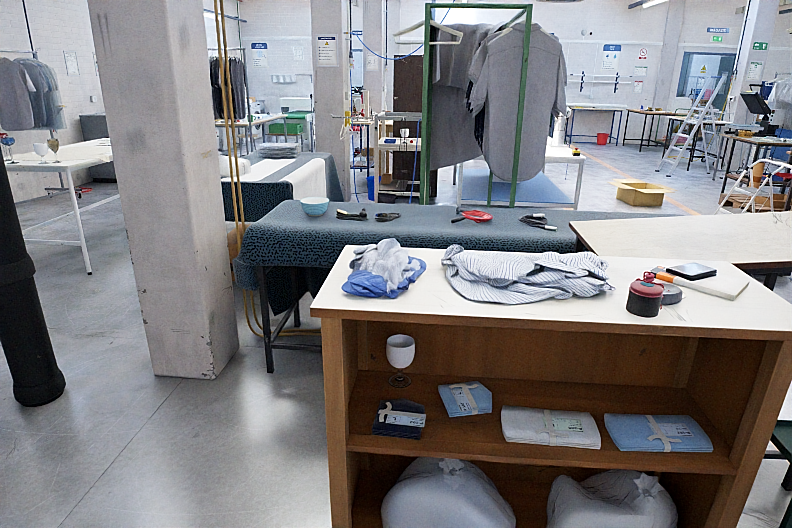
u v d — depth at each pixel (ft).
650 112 34.011
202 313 7.685
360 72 53.110
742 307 3.717
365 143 29.897
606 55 37.735
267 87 40.956
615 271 4.398
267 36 39.524
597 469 5.546
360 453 5.651
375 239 7.196
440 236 7.172
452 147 14.452
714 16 36.038
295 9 38.620
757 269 5.021
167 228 7.225
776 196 19.224
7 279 6.621
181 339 7.896
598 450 4.121
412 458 5.724
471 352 5.154
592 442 4.120
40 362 7.230
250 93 41.254
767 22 25.561
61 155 12.510
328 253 7.301
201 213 7.409
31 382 7.214
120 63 6.437
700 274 4.096
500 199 17.269
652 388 4.962
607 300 3.816
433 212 8.525
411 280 4.037
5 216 6.484
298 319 9.858
